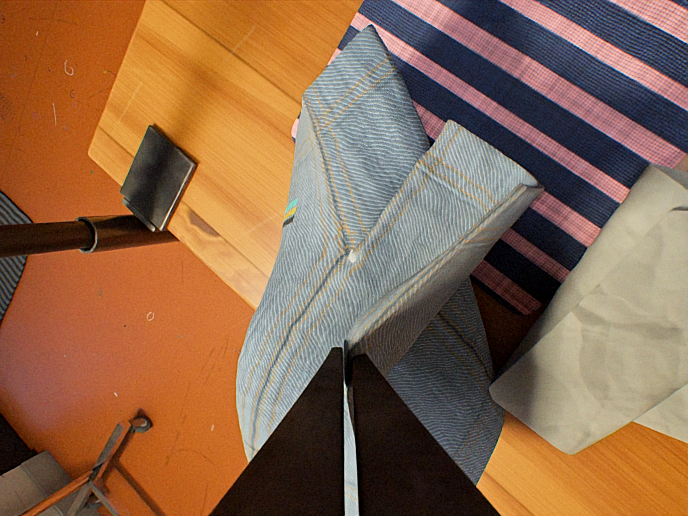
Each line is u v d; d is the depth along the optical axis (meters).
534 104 0.223
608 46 0.208
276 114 0.285
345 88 0.180
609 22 0.206
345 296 0.184
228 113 0.300
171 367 1.410
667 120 0.203
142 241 0.345
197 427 1.403
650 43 0.201
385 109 0.175
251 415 0.209
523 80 0.224
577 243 0.225
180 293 1.348
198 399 1.383
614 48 0.207
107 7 1.297
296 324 0.188
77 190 1.463
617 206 0.216
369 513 0.069
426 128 0.246
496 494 0.264
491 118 0.232
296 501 0.072
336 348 0.149
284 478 0.078
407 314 0.147
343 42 0.258
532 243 0.233
